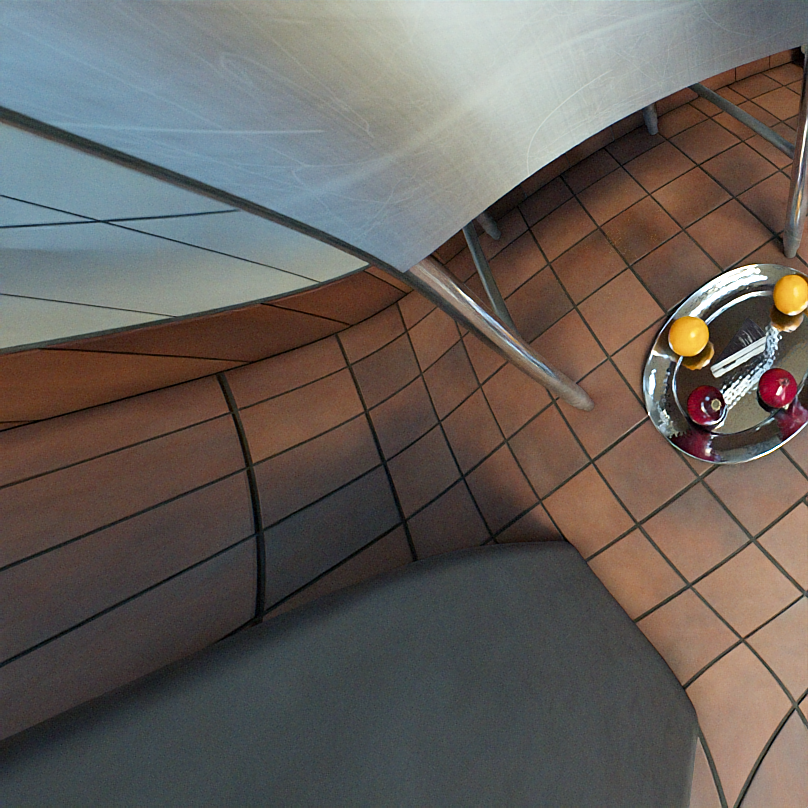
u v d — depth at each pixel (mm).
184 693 240
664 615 647
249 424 786
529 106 258
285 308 791
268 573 679
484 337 429
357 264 796
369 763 263
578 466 766
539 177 1023
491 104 235
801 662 609
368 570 667
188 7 173
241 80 184
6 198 618
